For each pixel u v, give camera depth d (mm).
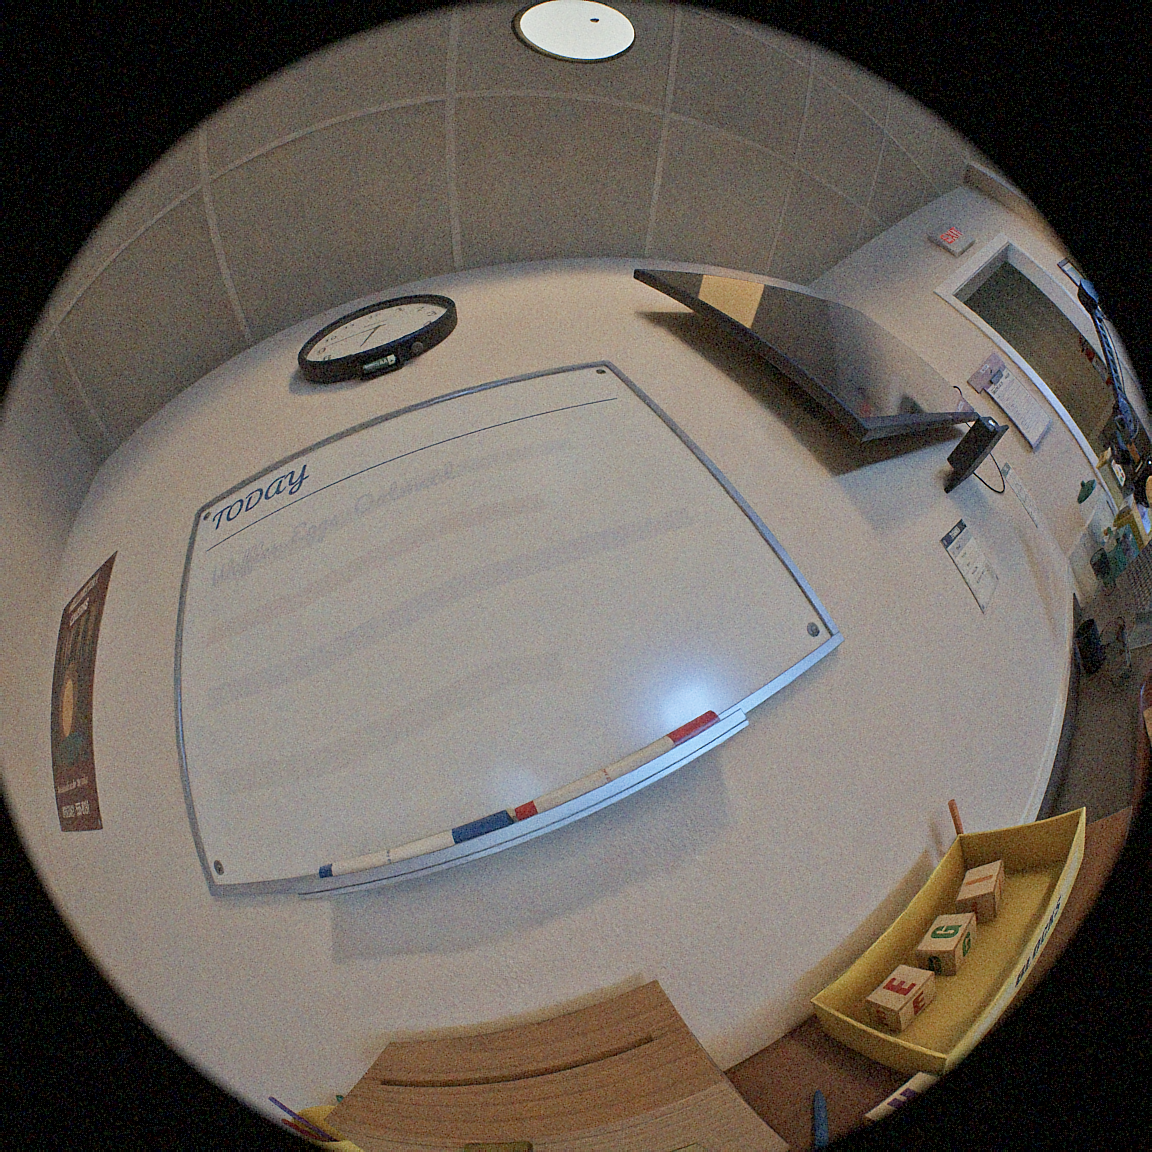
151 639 240
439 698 244
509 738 235
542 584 289
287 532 303
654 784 231
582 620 277
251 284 454
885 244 783
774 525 342
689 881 198
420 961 158
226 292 421
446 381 434
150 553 292
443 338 495
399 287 694
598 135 449
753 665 266
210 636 246
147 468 384
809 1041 90
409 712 238
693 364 490
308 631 259
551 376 431
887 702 258
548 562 298
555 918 184
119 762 165
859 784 225
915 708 255
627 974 163
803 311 533
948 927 88
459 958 163
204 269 317
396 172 403
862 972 116
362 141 271
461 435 368
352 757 218
